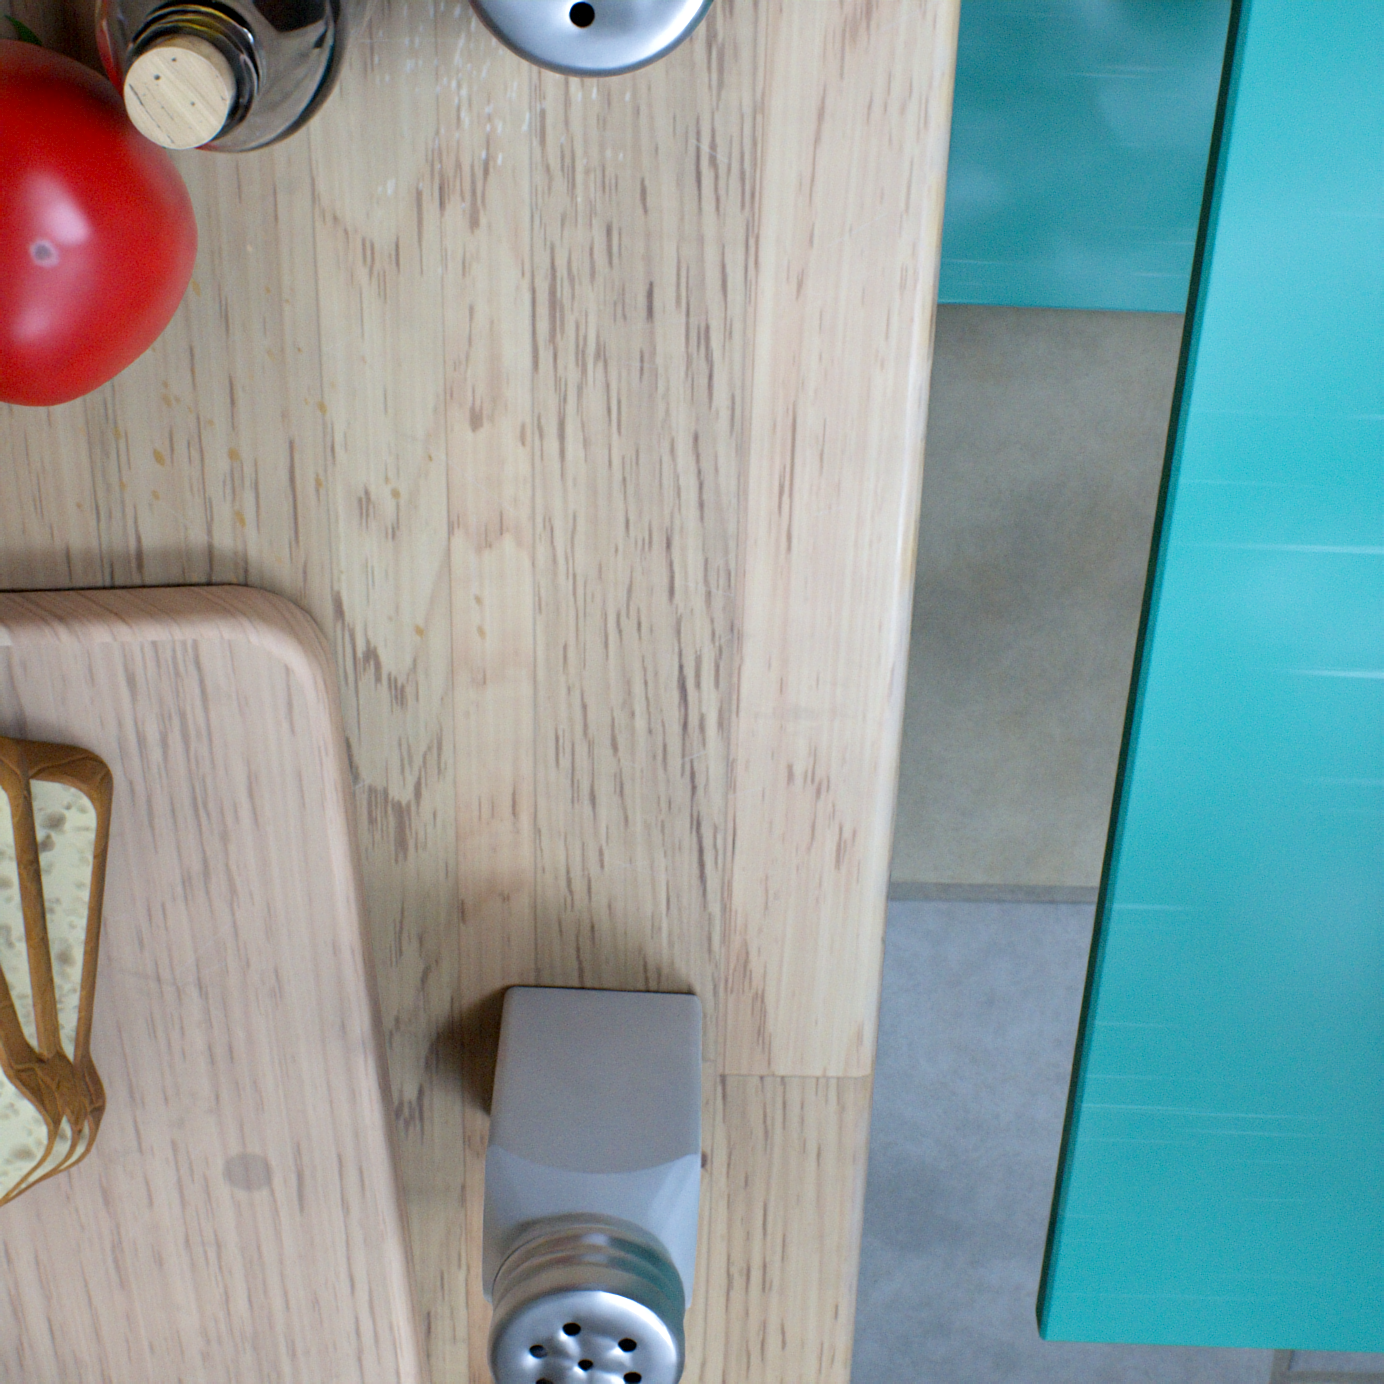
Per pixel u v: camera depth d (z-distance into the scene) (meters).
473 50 0.457
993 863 1.639
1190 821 0.552
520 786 0.536
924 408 0.493
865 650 0.519
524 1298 0.484
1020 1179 1.773
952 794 1.612
